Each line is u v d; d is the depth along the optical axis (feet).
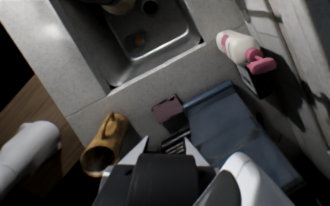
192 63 1.313
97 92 1.227
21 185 1.775
